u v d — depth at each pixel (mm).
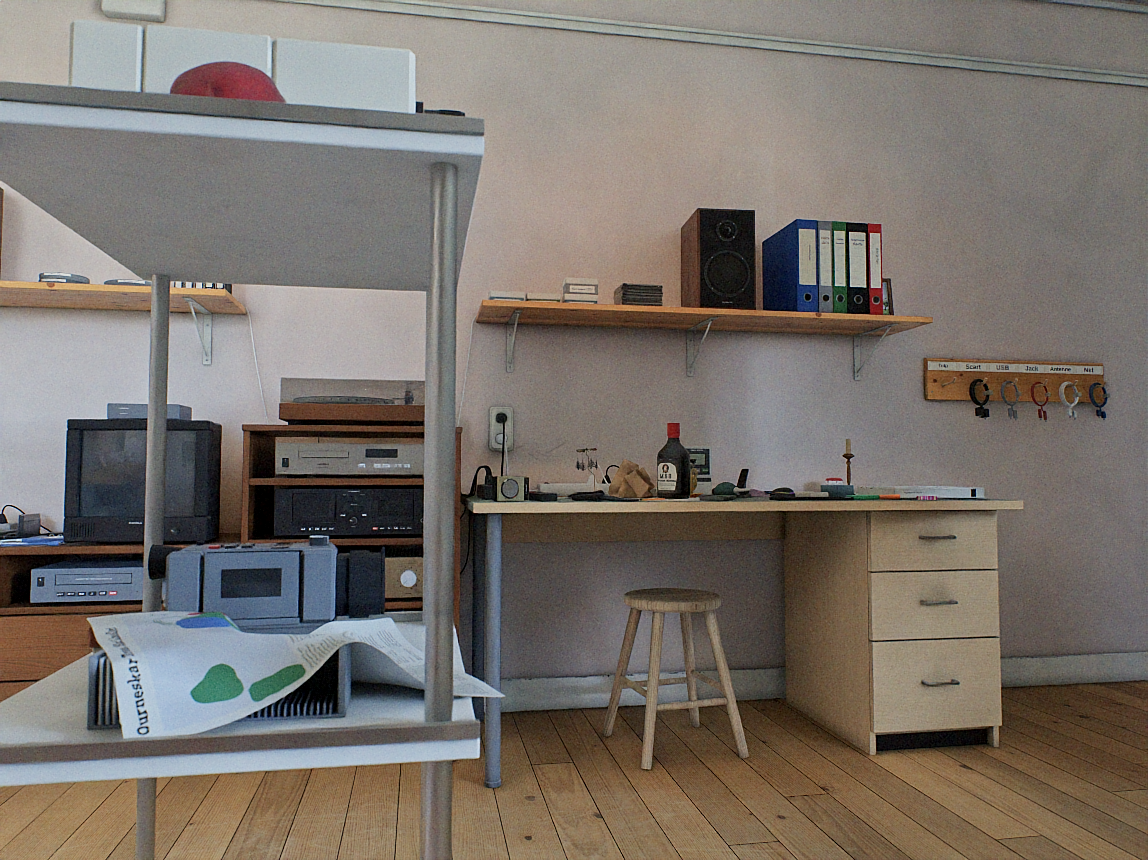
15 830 1874
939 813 1979
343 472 2330
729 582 2985
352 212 779
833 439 3085
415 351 2827
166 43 711
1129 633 3267
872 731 2379
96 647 733
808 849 1788
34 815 1956
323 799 2056
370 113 620
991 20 3297
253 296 2742
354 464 2336
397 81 744
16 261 2620
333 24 2834
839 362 3105
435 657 631
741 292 2734
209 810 1987
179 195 732
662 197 3014
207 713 629
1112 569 3268
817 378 3086
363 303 2805
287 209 771
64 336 2633
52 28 2674
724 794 2093
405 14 2880
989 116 3273
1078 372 3263
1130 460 3308
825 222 2804
